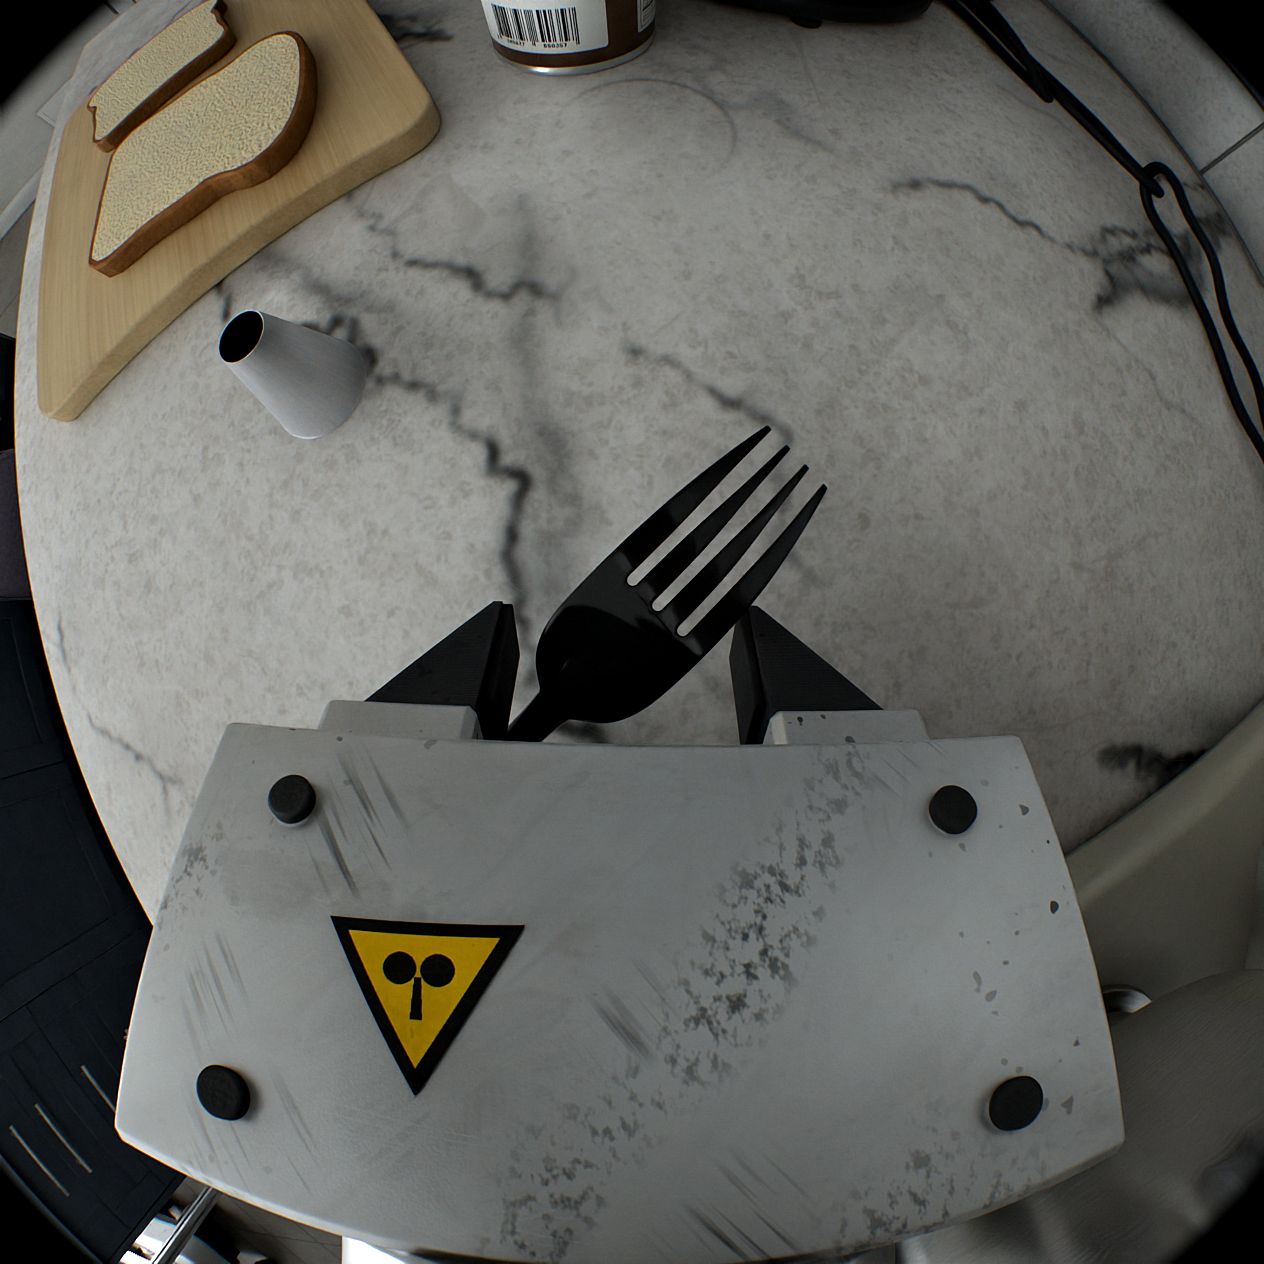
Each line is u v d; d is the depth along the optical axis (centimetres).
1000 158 16.3
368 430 17.2
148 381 17.3
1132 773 17.3
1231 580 16.8
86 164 15.2
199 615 17.6
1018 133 16.1
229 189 15.0
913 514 17.1
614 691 11.6
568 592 17.4
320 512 17.4
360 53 14.9
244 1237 124.1
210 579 17.5
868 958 5.3
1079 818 17.4
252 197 15.3
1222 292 14.7
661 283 16.9
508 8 12.6
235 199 15.3
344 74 15.0
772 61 16.3
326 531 17.4
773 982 5.2
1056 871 5.8
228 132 13.9
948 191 16.4
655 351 17.0
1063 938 5.2
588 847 6.3
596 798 6.7
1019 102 16.0
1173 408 16.6
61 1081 55.3
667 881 6.0
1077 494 16.9
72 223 15.4
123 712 17.9
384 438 17.2
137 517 17.5
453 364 17.1
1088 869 14.9
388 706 9.3
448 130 16.7
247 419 17.3
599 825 6.5
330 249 17.0
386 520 17.4
